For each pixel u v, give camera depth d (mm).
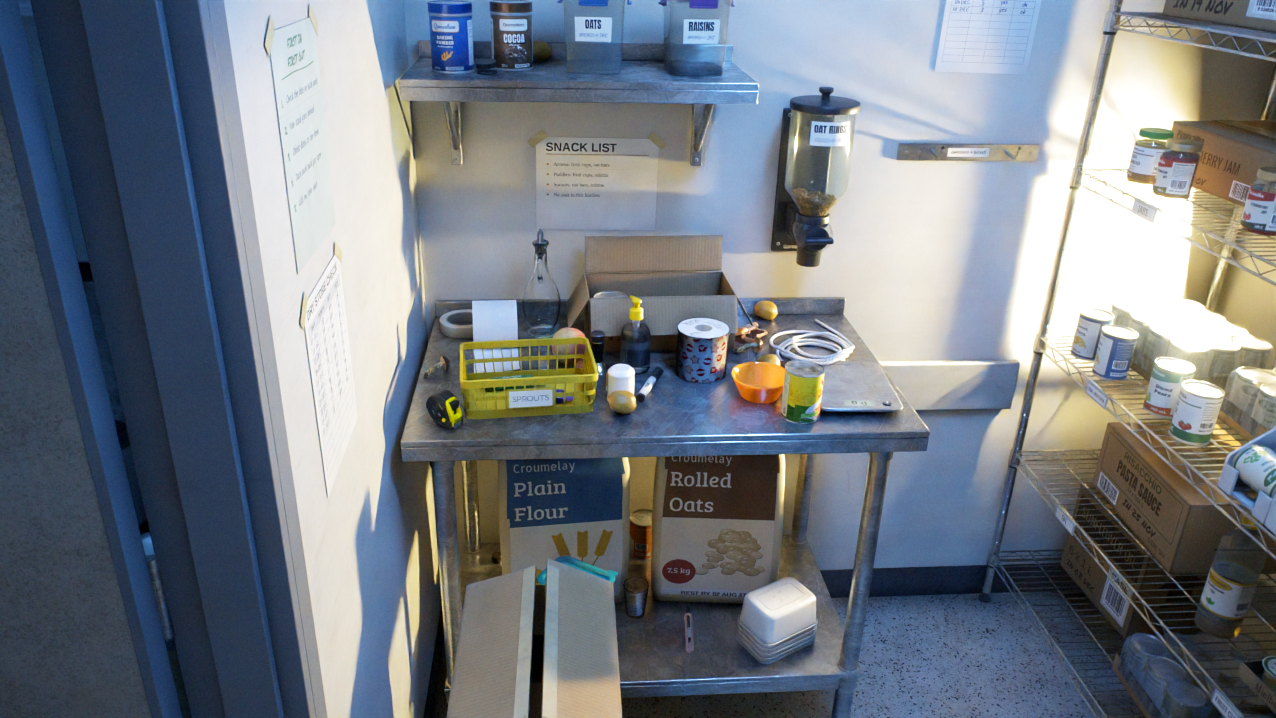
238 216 904
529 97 1780
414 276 2091
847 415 1851
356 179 1486
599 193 2179
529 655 1505
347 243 1416
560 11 2011
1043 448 2569
